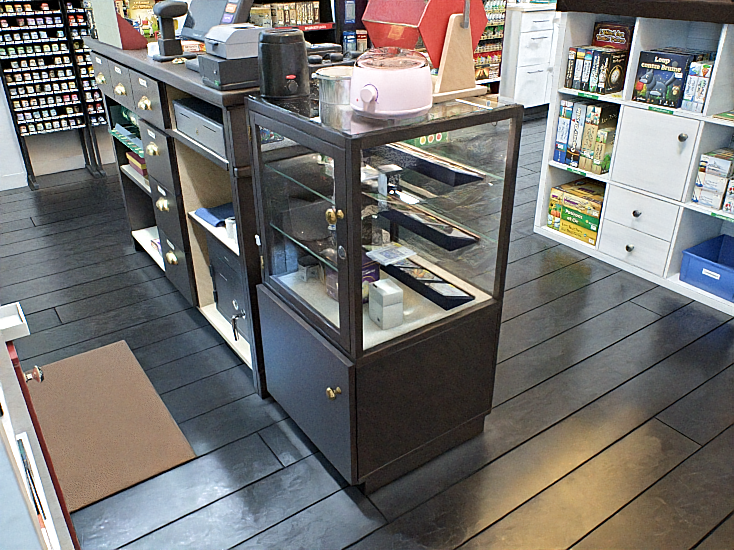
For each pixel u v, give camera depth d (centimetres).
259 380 200.0
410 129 126.6
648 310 251.4
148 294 267.4
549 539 154.5
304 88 148.9
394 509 163.3
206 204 220.6
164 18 196.5
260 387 201.2
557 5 271.7
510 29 507.4
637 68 254.4
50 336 238.7
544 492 167.8
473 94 146.6
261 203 163.9
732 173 237.8
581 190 303.9
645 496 166.2
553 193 307.7
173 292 268.7
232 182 171.9
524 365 219.1
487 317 166.5
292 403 180.1
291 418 195.5
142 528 158.6
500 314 169.5
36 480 89.1
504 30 480.9
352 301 136.7
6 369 93.0
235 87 158.0
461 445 184.1
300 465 177.5
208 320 230.5
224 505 165.0
